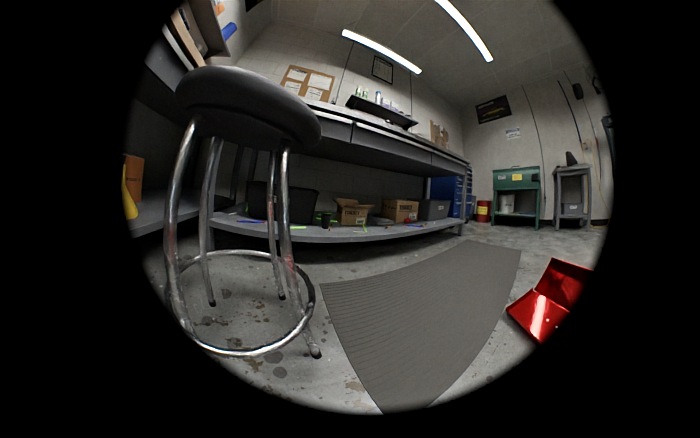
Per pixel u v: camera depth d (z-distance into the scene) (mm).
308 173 1305
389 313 333
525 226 1205
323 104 679
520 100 1566
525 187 1200
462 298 355
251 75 107
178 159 77
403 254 894
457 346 137
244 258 454
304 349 142
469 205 1889
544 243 546
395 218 1146
